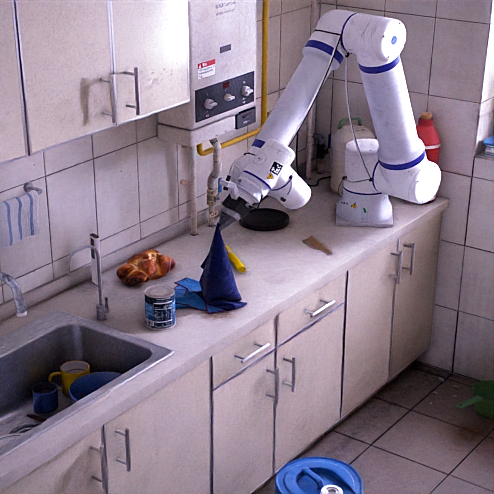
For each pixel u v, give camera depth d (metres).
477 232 4.211
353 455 3.971
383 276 3.984
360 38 3.423
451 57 4.015
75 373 3.186
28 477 2.670
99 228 3.544
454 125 4.105
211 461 3.344
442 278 4.375
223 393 3.298
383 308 4.056
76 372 3.271
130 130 3.539
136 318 3.287
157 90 3.085
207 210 3.978
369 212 3.945
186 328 3.229
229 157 4.030
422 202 3.812
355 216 3.955
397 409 4.255
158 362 3.043
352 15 3.474
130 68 2.969
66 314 3.306
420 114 4.170
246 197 3.262
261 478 3.634
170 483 3.191
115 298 3.412
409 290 4.202
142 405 2.974
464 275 4.312
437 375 4.499
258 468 3.599
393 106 3.575
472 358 4.431
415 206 4.146
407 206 4.146
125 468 2.988
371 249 3.802
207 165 3.932
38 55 2.687
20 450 2.655
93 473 2.877
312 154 4.506
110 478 2.944
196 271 3.598
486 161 4.082
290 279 3.544
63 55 2.755
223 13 3.523
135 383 2.939
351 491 3.269
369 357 4.070
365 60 3.470
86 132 2.895
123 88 2.967
